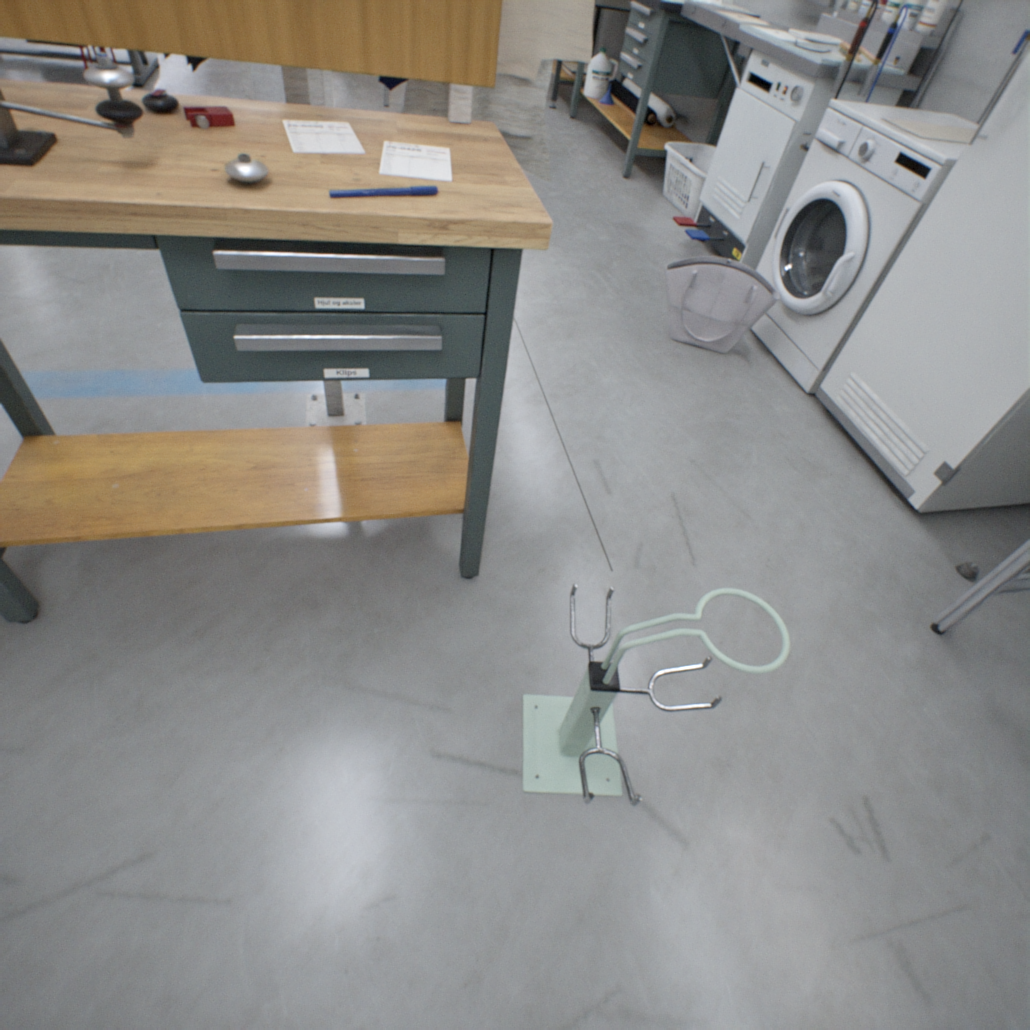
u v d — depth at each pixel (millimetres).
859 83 2339
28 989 864
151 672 1207
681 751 1245
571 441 1898
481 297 915
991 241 1555
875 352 1935
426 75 1009
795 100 2394
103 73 681
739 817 1168
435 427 1518
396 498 1332
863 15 2529
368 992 914
